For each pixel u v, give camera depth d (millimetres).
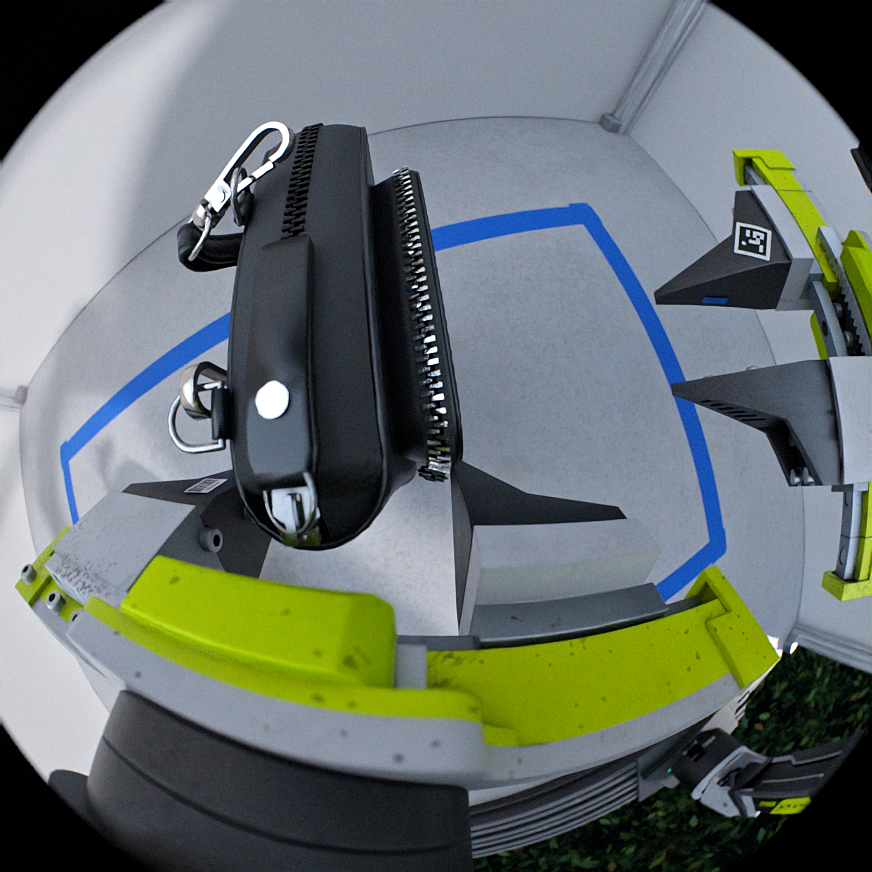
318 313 52
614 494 256
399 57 163
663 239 284
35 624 139
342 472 51
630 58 140
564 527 58
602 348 266
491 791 225
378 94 215
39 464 225
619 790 192
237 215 50
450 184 275
